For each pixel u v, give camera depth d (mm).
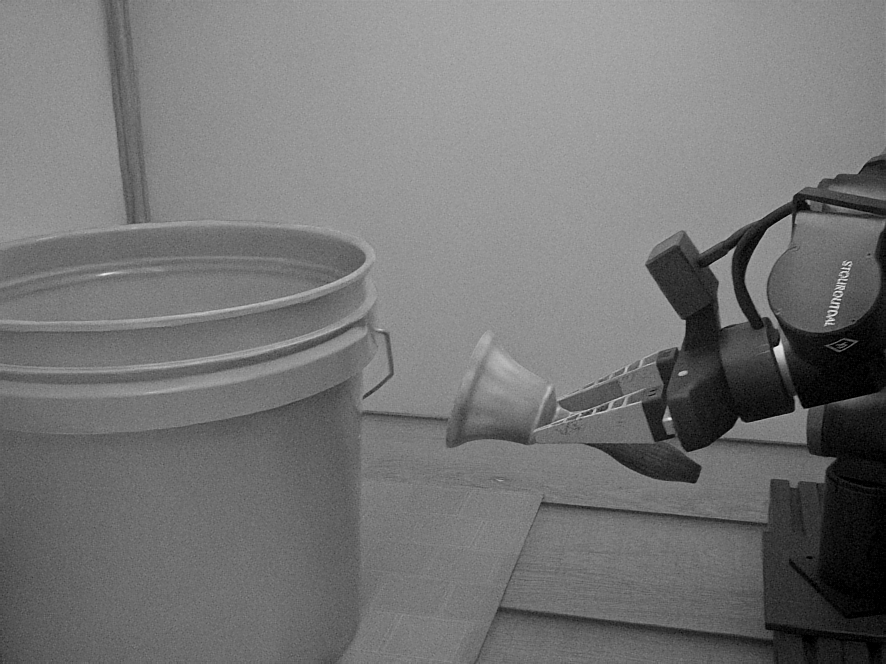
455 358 1214
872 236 562
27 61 1063
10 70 1039
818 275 567
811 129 1051
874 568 734
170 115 1220
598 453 1125
